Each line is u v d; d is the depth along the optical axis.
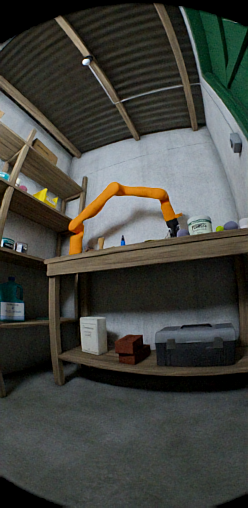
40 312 1.312
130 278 1.309
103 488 0.193
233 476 0.182
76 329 1.331
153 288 1.234
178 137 1.422
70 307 1.454
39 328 1.266
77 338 1.312
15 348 0.998
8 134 0.778
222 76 0.565
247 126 0.554
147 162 1.476
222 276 1.083
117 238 1.417
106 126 1.475
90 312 1.373
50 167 1.213
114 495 0.169
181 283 1.172
